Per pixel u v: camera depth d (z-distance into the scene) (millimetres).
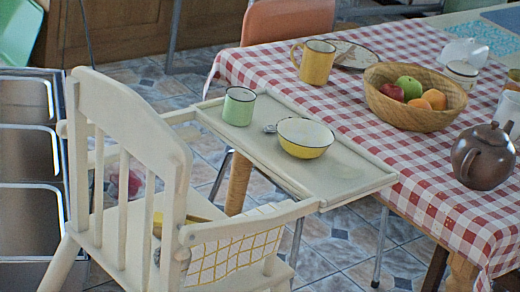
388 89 2110
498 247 1763
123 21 3760
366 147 1962
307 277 2762
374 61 2386
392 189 1909
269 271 1770
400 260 2940
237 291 1719
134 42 3852
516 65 2604
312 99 2121
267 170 1797
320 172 1822
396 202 1910
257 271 1786
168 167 1430
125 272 1704
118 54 3826
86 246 1759
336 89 2209
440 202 1823
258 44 2451
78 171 1701
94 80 1559
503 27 2882
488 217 1790
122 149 1549
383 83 2225
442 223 1821
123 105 1509
